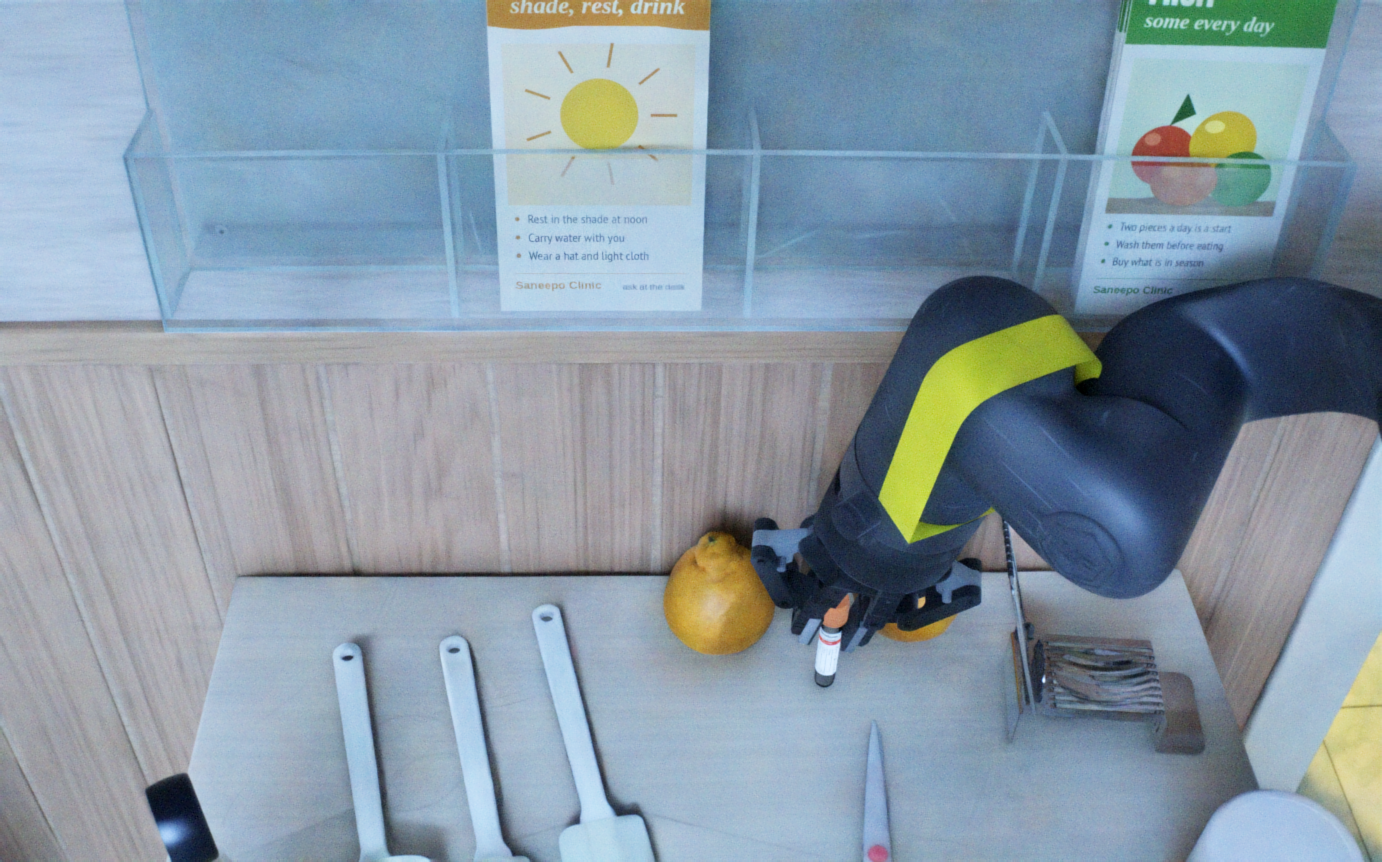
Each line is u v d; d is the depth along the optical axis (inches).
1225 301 24.38
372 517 36.55
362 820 31.47
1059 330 24.16
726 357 33.37
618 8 24.93
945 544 27.28
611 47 25.33
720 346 33.15
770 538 30.53
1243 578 39.29
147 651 39.76
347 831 31.68
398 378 33.60
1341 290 22.23
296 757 33.13
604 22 25.07
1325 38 25.35
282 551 37.27
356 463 35.32
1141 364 24.28
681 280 27.97
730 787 32.89
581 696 34.76
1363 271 32.88
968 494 25.66
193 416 34.15
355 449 35.01
